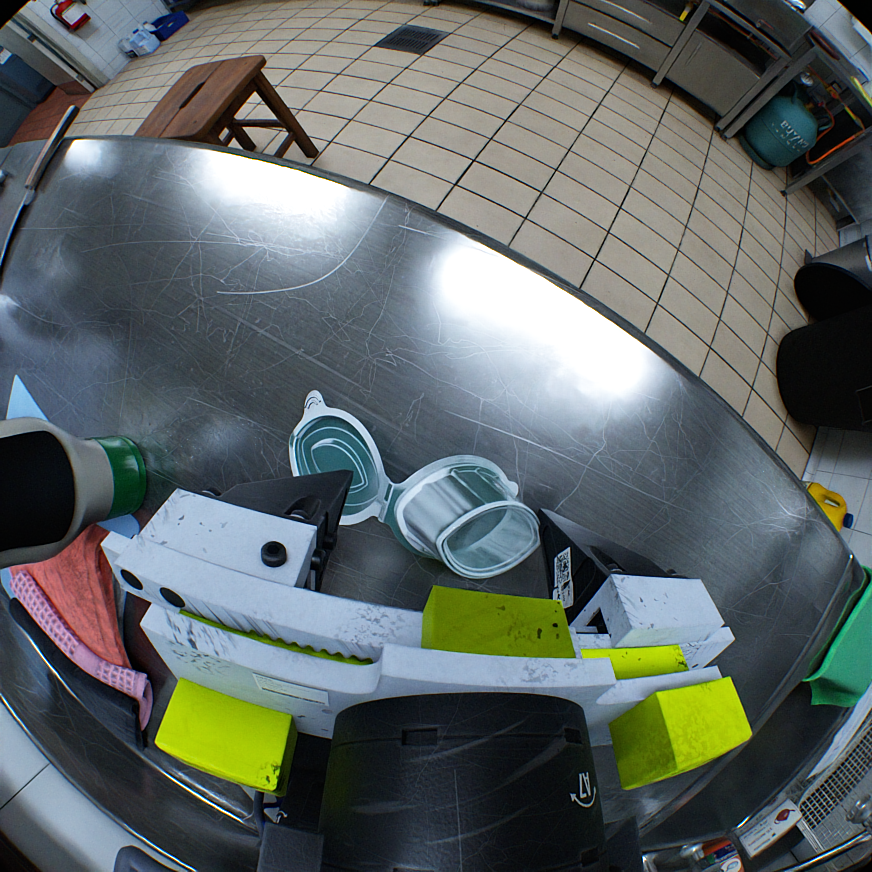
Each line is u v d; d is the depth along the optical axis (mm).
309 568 88
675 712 54
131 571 59
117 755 195
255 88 581
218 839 179
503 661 56
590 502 192
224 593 64
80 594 171
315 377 191
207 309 190
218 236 187
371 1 899
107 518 169
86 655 166
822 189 817
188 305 190
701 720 52
